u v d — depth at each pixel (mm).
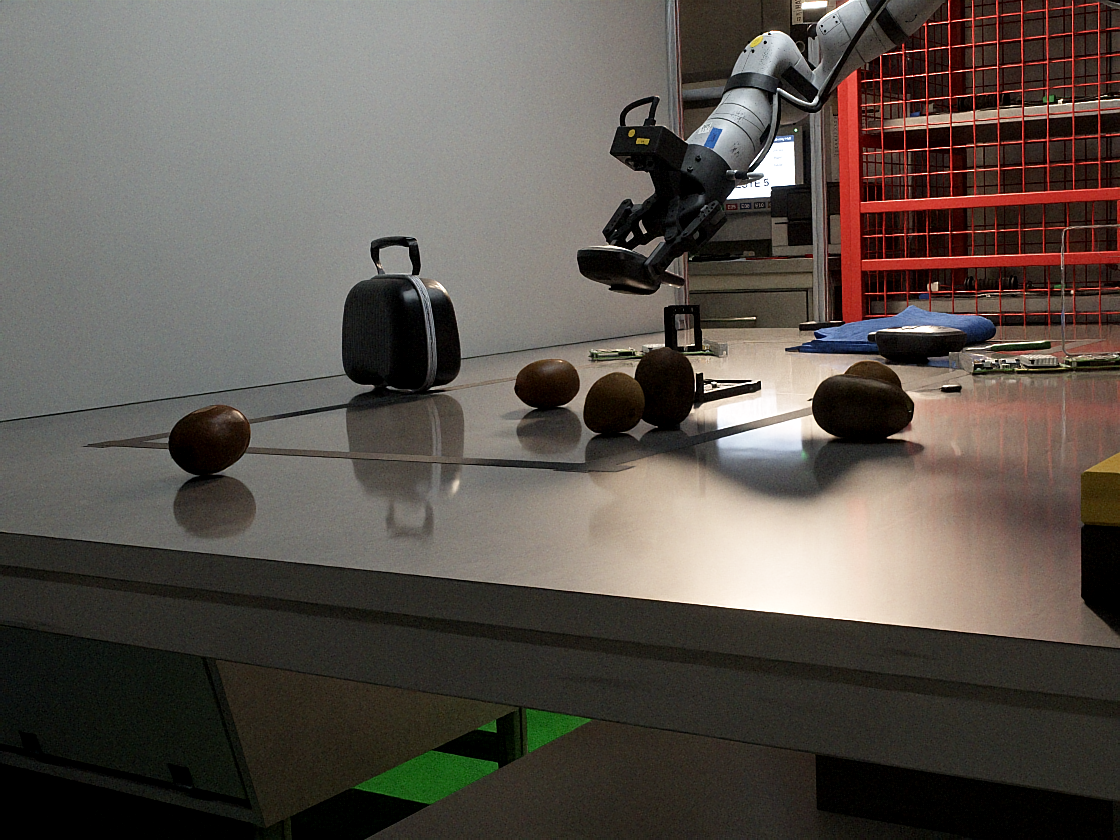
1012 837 1901
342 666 782
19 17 1595
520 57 2354
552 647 707
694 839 1964
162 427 1464
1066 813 1860
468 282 2258
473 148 2259
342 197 2021
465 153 2243
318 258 1986
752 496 920
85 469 1178
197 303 1813
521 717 2679
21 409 1610
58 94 1639
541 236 2415
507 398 1606
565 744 2363
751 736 655
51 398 1641
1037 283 3878
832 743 634
